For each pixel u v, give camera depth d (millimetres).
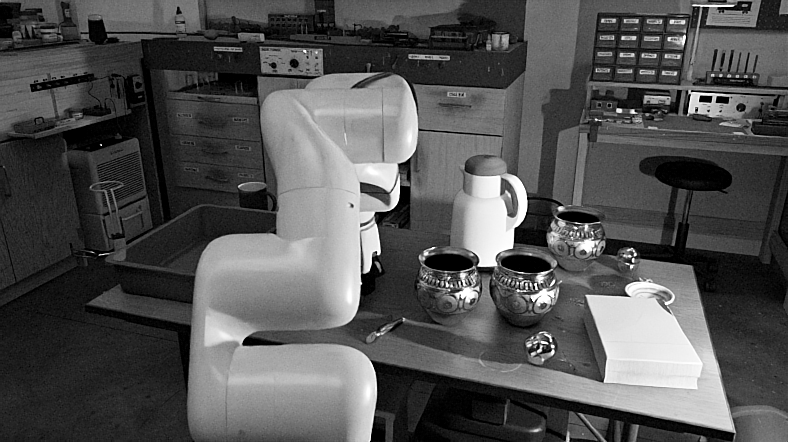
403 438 1562
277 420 538
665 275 1402
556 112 3388
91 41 3300
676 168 2914
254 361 558
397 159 695
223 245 581
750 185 3203
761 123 2528
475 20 3348
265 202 1694
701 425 931
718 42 3028
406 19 3464
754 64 2776
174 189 3668
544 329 1185
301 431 542
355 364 563
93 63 3058
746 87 2745
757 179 3183
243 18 3779
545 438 1415
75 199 3028
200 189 3607
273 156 625
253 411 537
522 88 3352
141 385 2241
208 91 3415
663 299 1274
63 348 2464
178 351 2446
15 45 2990
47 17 4228
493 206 1364
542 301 1127
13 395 2185
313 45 3040
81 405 2135
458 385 1045
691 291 1330
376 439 1980
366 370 567
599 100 3221
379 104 670
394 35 3293
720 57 3047
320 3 3422
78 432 2007
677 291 1330
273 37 3460
